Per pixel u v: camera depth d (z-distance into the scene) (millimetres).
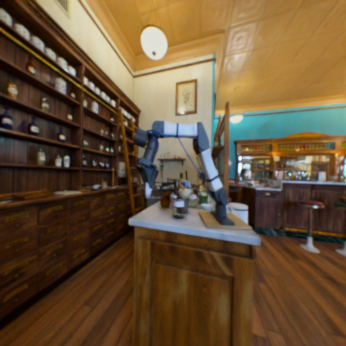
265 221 2719
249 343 490
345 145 4432
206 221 618
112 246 2131
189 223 614
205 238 556
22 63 1303
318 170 4611
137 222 637
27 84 1343
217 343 526
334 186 2461
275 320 1095
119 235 2352
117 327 1014
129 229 2670
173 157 3050
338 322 1094
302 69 3383
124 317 1085
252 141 5045
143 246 621
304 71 3450
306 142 4607
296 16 2277
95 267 1648
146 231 636
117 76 2760
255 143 5053
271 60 3152
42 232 1196
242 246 514
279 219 2647
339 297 1326
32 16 1230
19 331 971
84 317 1077
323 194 2510
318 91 4211
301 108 4810
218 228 565
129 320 1064
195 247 564
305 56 3025
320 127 4650
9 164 1120
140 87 3310
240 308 500
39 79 1312
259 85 4024
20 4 1149
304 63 3213
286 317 1121
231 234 516
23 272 1074
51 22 1359
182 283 568
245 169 5022
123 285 1395
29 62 1355
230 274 511
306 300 1283
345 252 2078
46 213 1224
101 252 1938
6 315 1003
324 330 1033
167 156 3093
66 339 932
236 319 503
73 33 1828
